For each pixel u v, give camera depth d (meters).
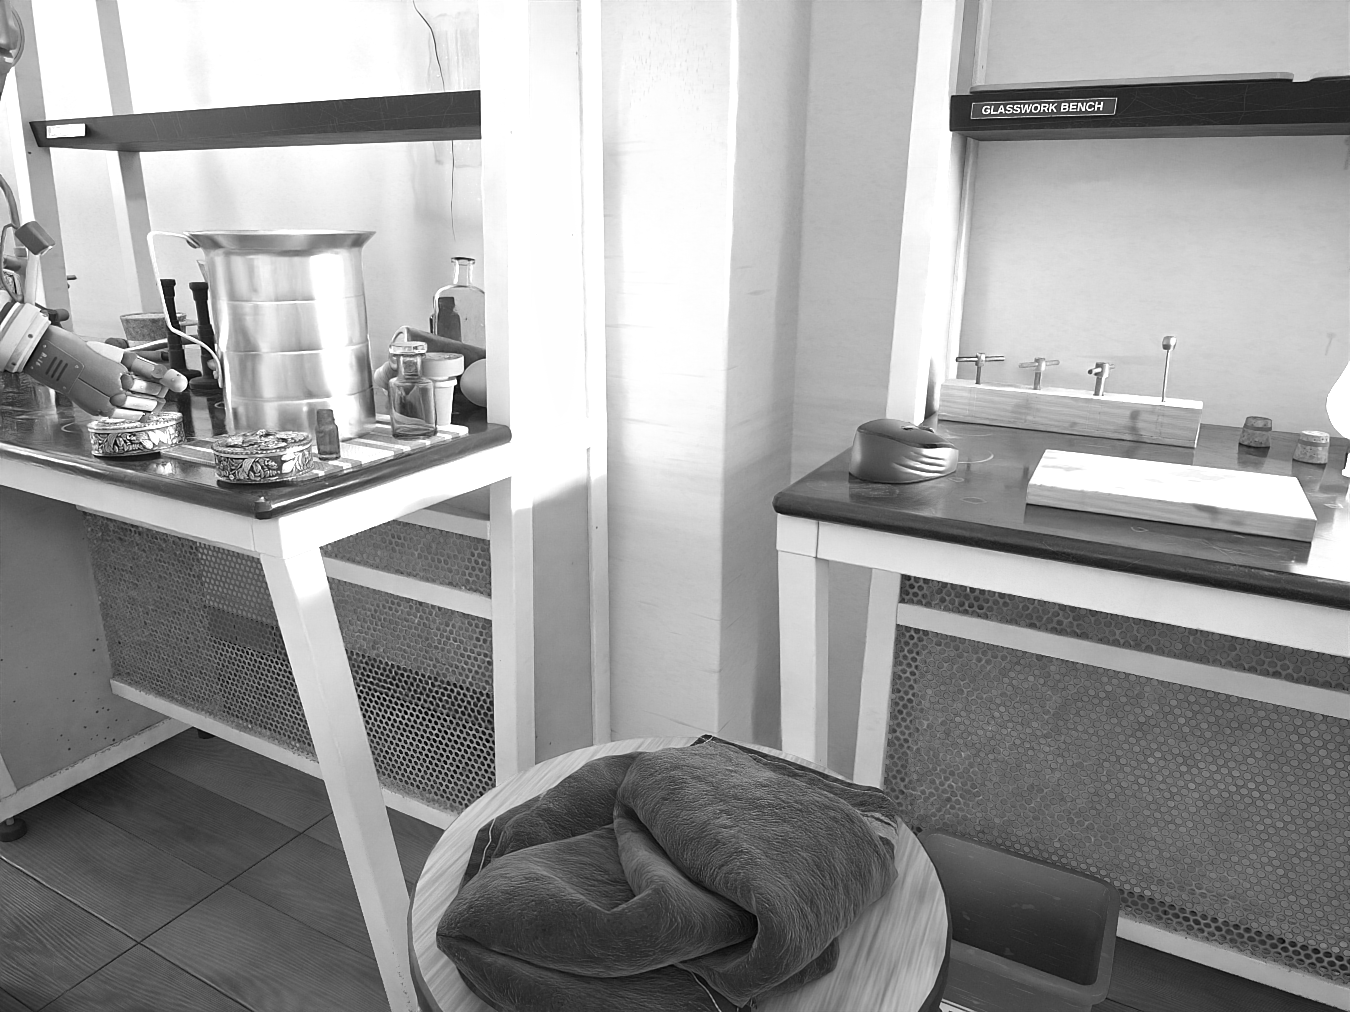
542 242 1.121
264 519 0.830
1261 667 1.015
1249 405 1.160
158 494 0.890
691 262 1.204
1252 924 1.322
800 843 0.516
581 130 1.152
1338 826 1.018
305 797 1.741
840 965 0.512
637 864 0.503
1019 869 1.145
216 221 1.980
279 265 0.924
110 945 1.382
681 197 1.187
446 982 0.497
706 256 1.192
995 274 1.263
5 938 1.391
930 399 1.211
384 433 1.050
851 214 1.335
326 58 1.722
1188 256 1.150
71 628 1.648
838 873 0.509
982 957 0.989
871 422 0.930
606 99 1.202
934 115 1.046
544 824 0.591
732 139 1.139
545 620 1.249
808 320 1.407
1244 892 1.085
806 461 1.469
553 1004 0.442
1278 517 0.744
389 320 1.815
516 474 1.133
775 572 1.494
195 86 1.906
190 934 1.406
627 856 0.524
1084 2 1.133
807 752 0.972
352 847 1.010
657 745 0.722
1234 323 1.145
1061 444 1.049
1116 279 1.195
